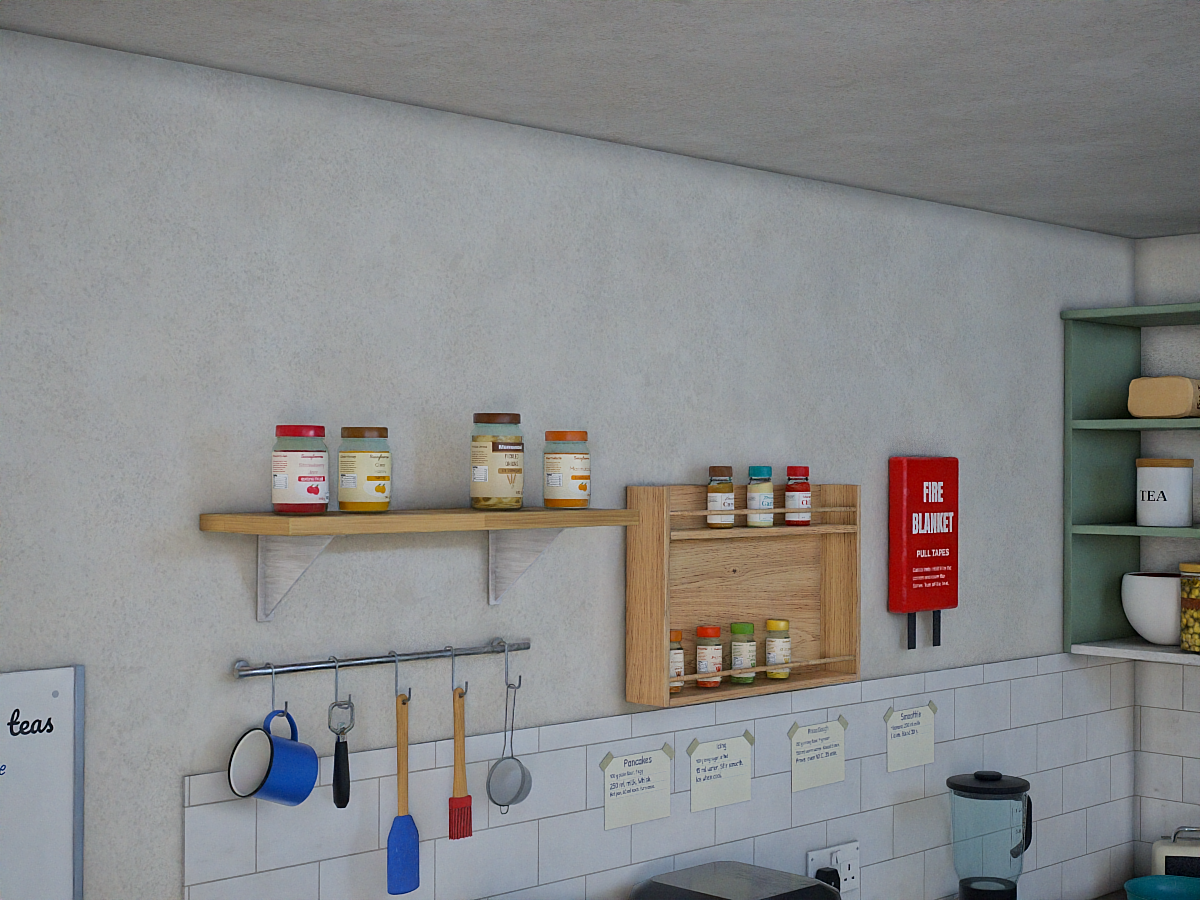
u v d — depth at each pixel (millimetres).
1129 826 3909
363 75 2297
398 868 2376
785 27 2031
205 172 2250
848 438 3200
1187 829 3641
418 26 2035
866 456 3238
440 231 2524
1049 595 3686
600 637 2751
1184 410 3551
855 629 3067
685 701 2753
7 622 2061
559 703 2689
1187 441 3840
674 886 2612
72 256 2120
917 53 2157
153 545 2197
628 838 2785
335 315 2394
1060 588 3717
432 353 2513
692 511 2769
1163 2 1912
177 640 2221
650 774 2819
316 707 2371
